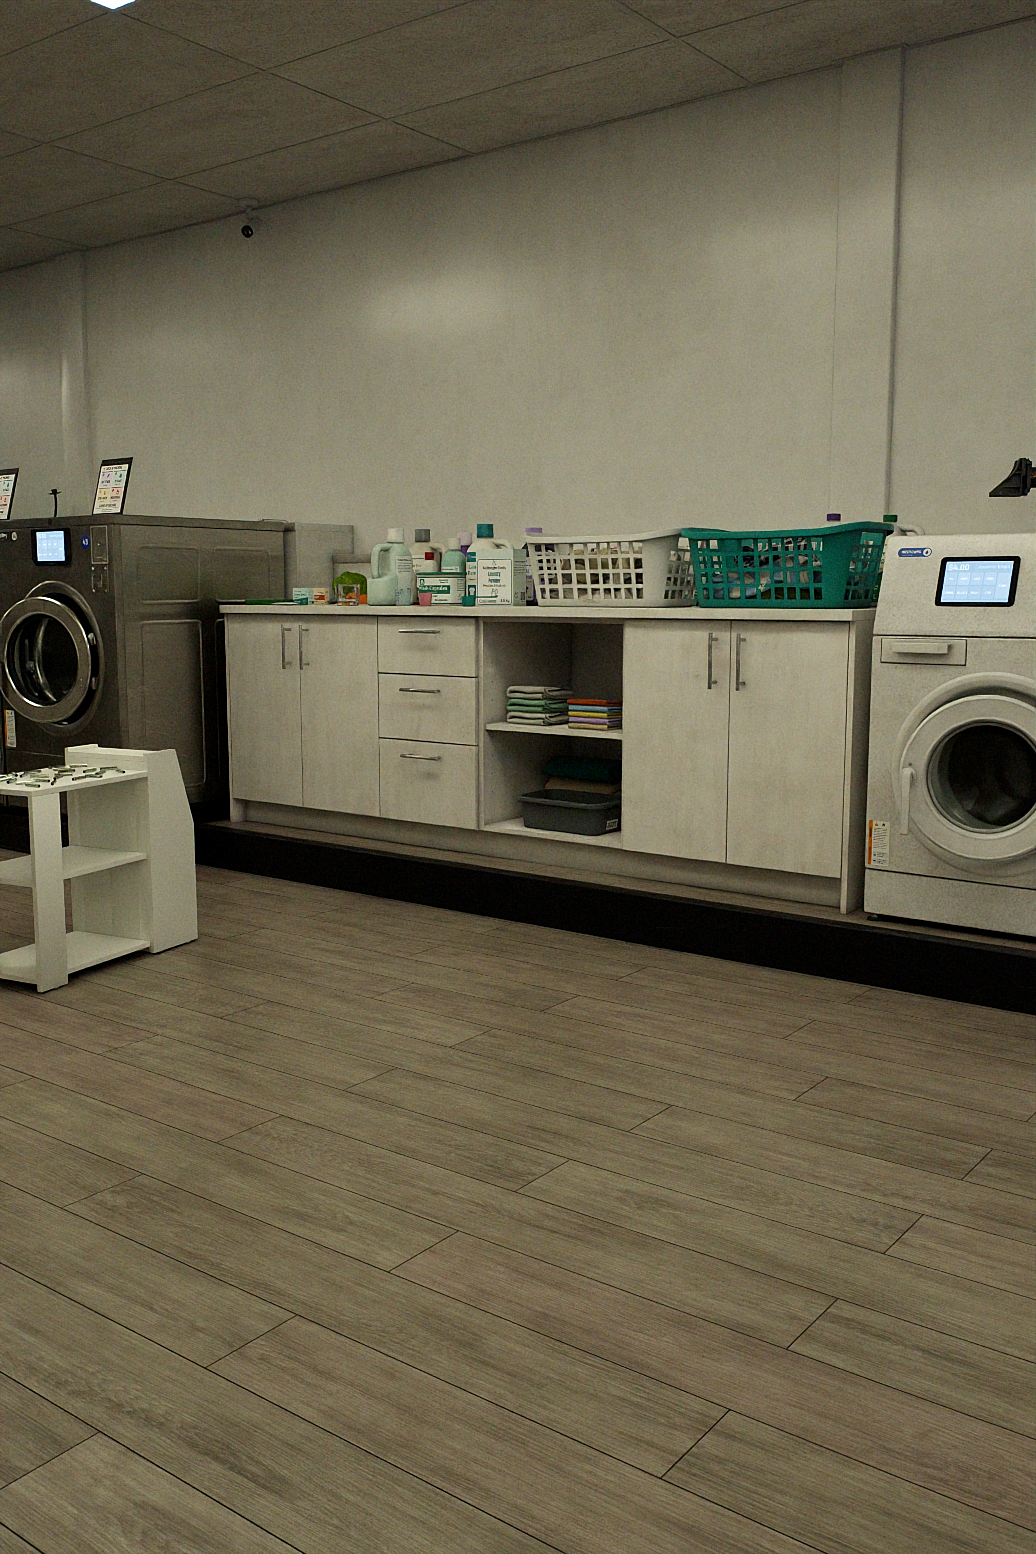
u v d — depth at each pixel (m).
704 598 4.562
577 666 5.084
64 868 3.830
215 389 6.484
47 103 4.837
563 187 5.197
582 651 5.063
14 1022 3.451
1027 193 4.195
